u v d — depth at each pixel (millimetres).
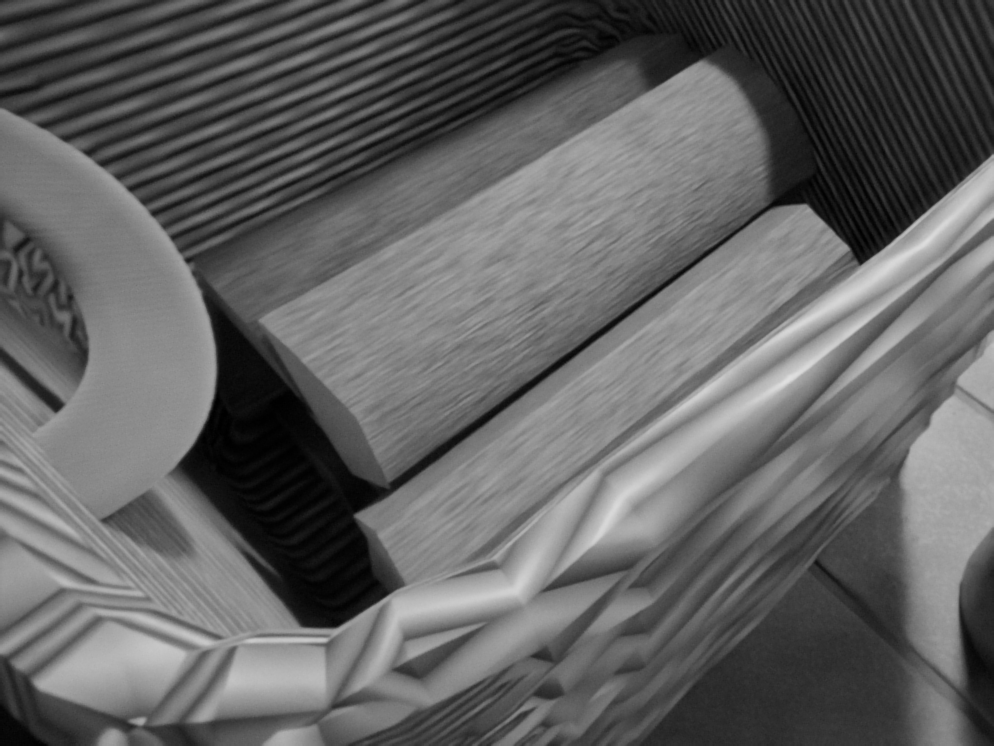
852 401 219
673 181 372
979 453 509
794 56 428
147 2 348
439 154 388
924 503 488
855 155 431
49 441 212
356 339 309
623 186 363
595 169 361
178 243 409
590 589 151
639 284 363
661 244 367
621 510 150
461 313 324
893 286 190
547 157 363
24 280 356
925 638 443
